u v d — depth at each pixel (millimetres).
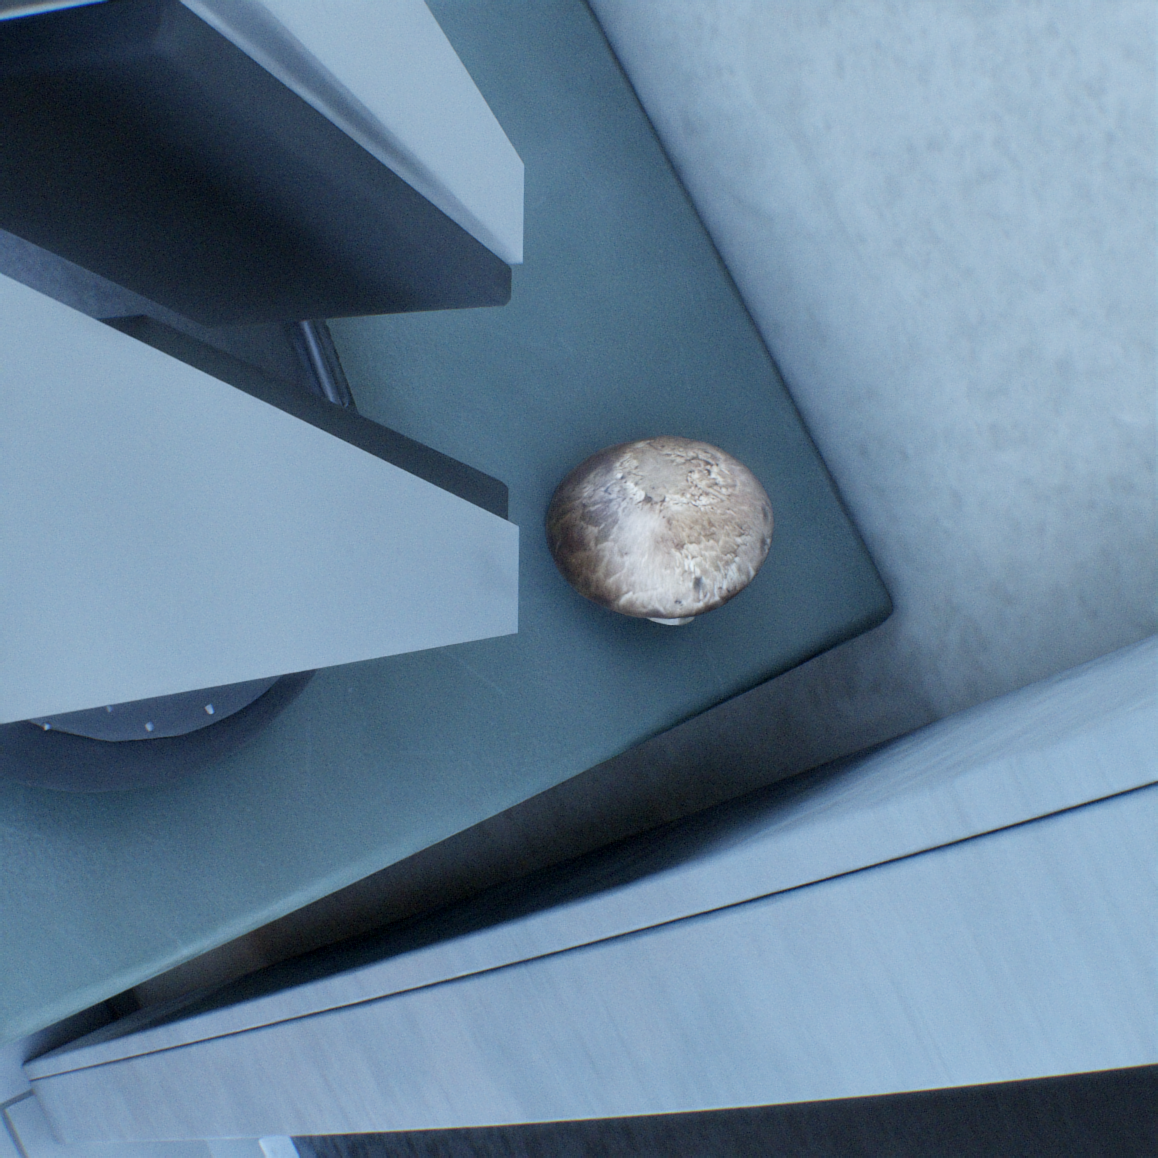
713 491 391
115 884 345
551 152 443
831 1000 369
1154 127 345
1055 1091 555
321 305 81
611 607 389
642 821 595
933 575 443
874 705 478
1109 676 349
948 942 331
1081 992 305
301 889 361
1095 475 389
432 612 68
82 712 302
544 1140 887
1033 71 364
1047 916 306
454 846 719
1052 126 365
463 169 73
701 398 441
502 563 78
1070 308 379
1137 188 353
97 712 303
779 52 423
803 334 452
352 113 62
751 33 428
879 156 409
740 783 542
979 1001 329
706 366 444
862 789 371
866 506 454
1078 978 305
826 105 417
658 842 505
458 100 72
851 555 447
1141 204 354
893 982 349
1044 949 310
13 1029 328
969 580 433
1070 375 385
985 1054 333
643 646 413
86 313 240
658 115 467
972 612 436
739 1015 400
